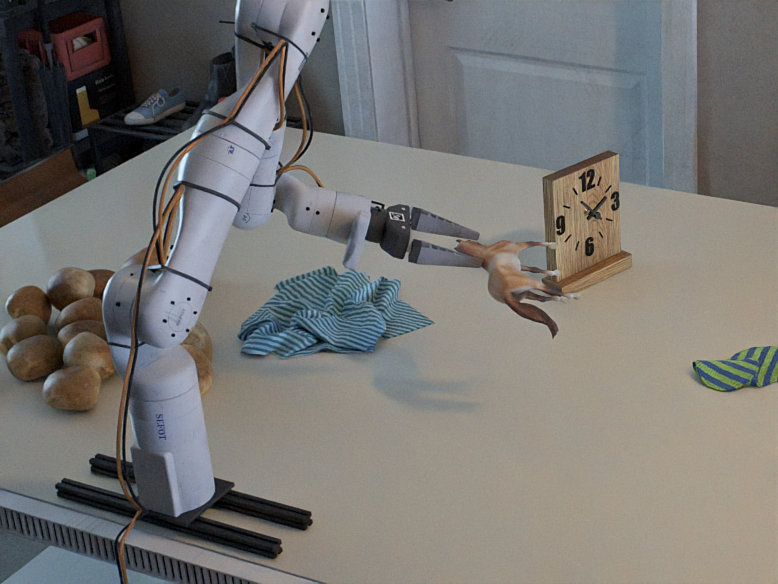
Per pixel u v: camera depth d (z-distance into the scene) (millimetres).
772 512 2127
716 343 2549
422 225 2393
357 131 4315
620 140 4205
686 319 2624
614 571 2017
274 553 2051
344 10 4172
